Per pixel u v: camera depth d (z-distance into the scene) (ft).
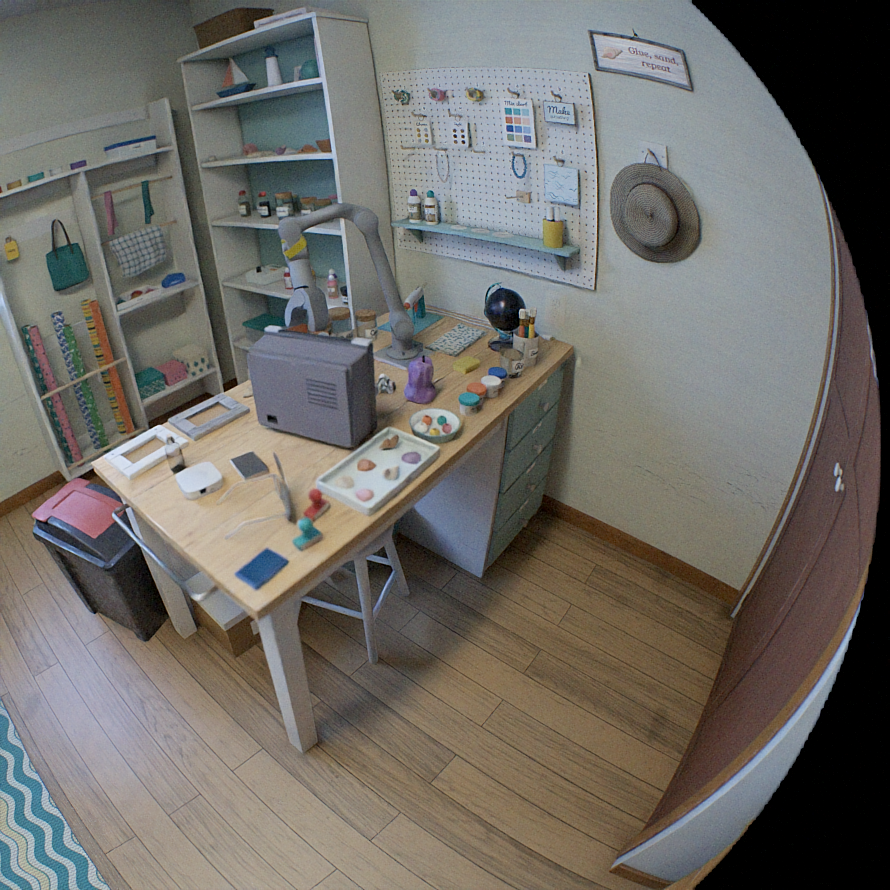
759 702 2.011
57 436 8.658
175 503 4.003
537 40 3.669
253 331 9.453
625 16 2.631
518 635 5.199
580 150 4.064
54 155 6.796
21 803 4.103
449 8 4.138
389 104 5.512
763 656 2.486
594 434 5.627
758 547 4.011
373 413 4.289
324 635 5.714
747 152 2.462
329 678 5.229
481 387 4.506
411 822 3.719
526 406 4.899
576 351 5.373
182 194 7.840
